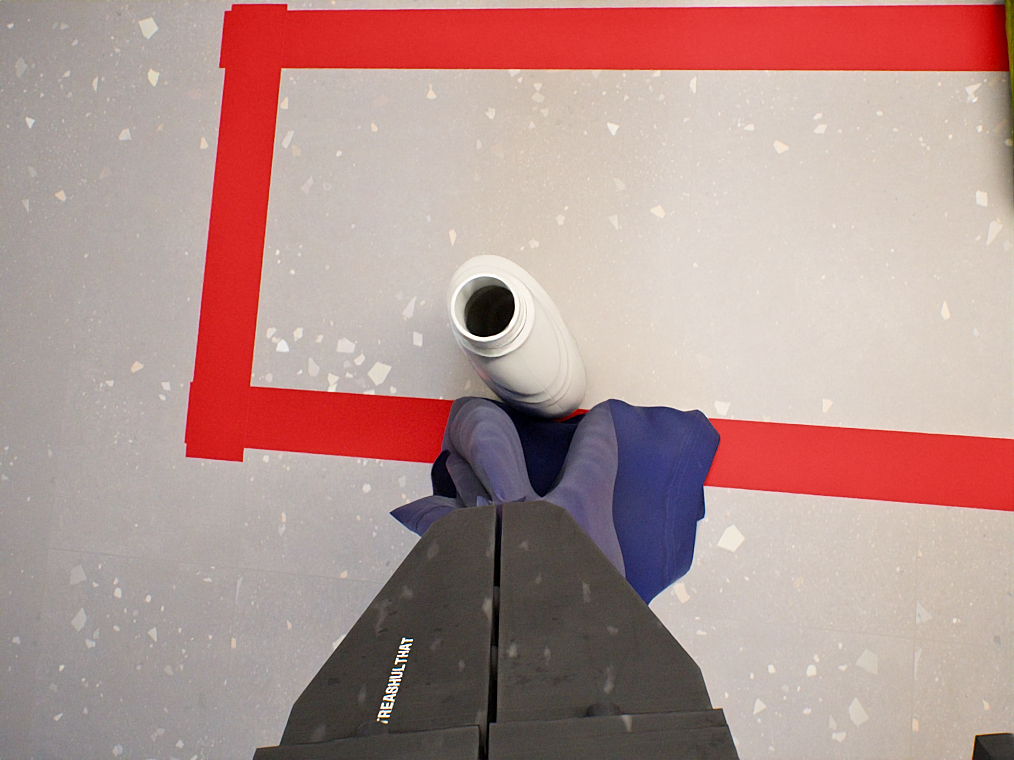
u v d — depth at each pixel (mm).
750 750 409
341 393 457
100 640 468
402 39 469
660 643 131
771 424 420
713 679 415
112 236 488
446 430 410
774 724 408
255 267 471
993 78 417
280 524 457
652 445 401
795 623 411
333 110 472
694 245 434
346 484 453
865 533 409
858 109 426
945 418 407
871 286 418
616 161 444
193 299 476
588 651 131
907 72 423
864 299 418
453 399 447
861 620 406
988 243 411
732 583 417
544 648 133
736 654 414
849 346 417
